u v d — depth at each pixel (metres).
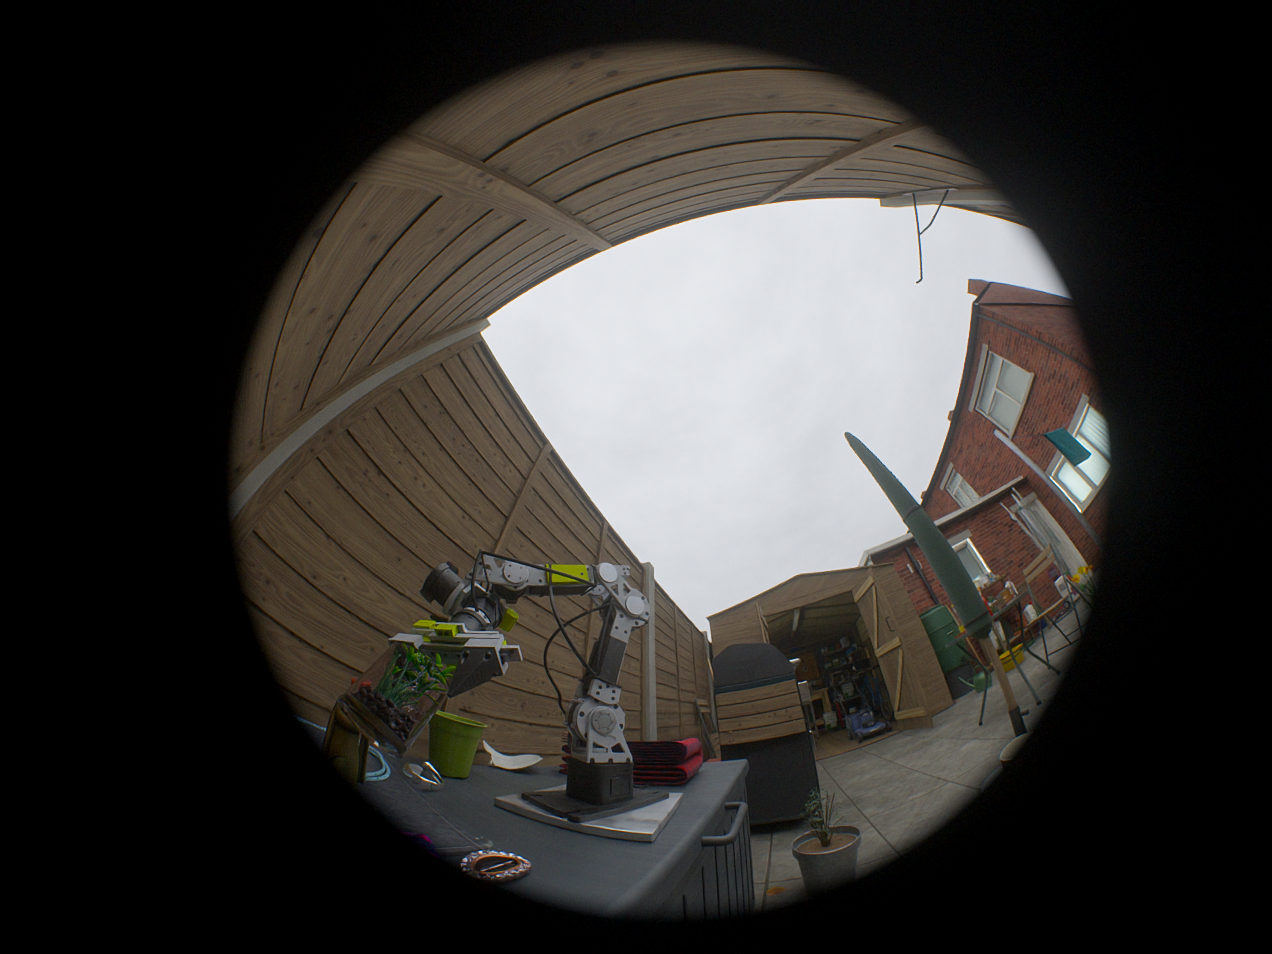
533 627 0.804
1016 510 2.712
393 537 0.445
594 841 0.131
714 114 0.133
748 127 0.165
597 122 0.115
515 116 0.071
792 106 0.109
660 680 1.601
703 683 2.562
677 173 0.295
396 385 0.496
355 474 0.375
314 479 0.271
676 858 0.110
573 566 0.485
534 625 0.813
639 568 1.917
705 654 2.983
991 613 0.918
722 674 1.313
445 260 0.248
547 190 0.219
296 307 0.074
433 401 0.639
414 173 0.063
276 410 0.139
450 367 0.720
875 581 2.419
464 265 0.302
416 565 0.487
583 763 0.261
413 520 0.514
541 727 0.627
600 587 0.557
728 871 0.174
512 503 0.914
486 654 0.226
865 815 0.471
